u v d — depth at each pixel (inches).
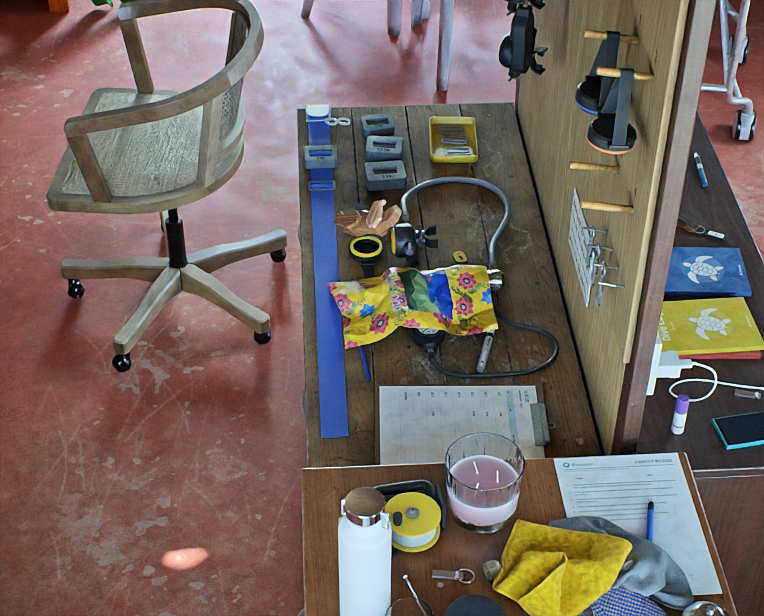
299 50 206.80
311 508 88.53
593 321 101.82
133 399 149.72
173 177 143.01
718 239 116.66
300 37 209.78
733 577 104.56
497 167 126.79
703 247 115.15
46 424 146.79
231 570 131.93
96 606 128.67
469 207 122.05
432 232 115.69
